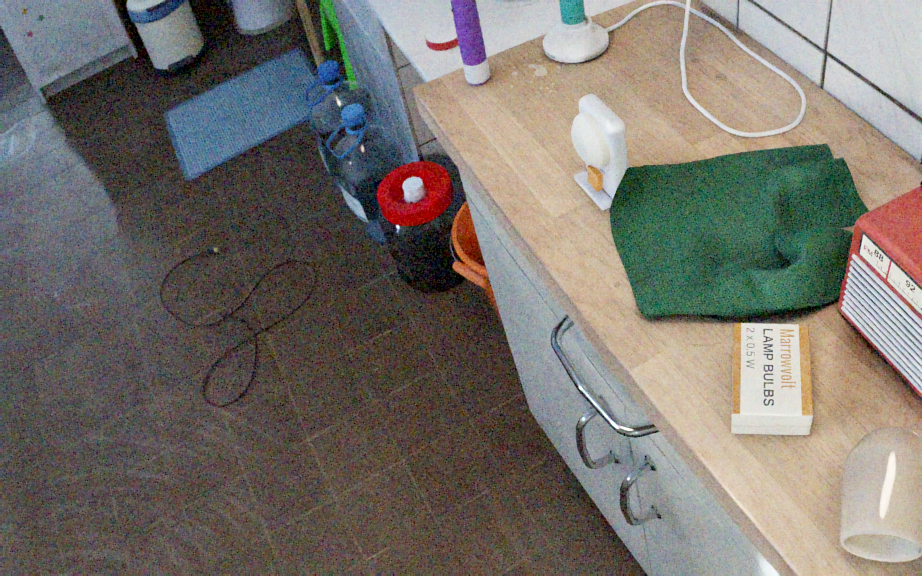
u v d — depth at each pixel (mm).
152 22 2174
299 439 1492
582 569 1356
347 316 1702
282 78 2288
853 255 641
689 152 842
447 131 859
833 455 616
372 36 1579
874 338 668
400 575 1325
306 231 1869
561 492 1454
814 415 639
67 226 1861
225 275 1767
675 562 1034
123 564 1269
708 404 644
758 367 633
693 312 689
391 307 1724
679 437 629
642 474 865
